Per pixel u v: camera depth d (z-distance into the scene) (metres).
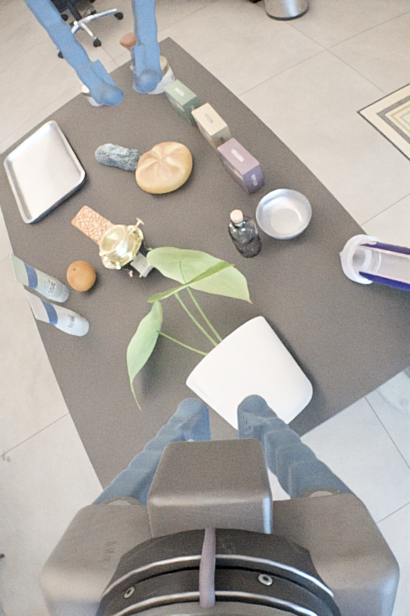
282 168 0.629
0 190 0.822
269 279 0.583
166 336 0.554
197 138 0.696
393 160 1.422
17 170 0.817
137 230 0.625
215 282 0.546
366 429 1.203
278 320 0.563
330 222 0.580
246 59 1.784
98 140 0.769
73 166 0.762
